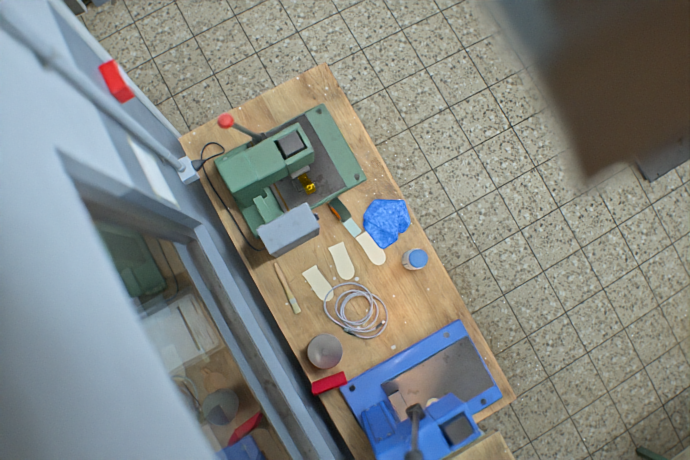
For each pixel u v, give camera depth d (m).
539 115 2.942
